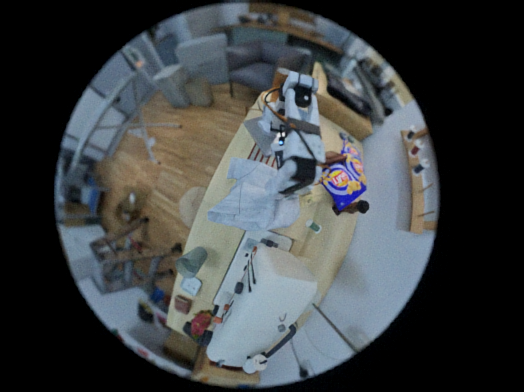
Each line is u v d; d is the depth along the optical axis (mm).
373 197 282
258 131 348
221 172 347
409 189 132
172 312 272
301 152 114
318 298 275
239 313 119
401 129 149
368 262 208
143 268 952
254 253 203
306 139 112
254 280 131
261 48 669
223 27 596
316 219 330
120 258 399
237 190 304
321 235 323
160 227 1032
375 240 219
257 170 342
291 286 117
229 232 325
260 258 169
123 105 923
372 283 155
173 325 258
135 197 961
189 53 674
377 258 183
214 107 1229
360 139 386
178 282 297
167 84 782
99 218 980
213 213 311
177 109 1241
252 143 361
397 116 153
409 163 121
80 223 645
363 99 294
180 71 738
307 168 120
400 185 168
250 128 350
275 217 292
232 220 316
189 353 309
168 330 475
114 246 490
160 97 1309
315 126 116
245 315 112
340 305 208
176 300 255
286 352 205
